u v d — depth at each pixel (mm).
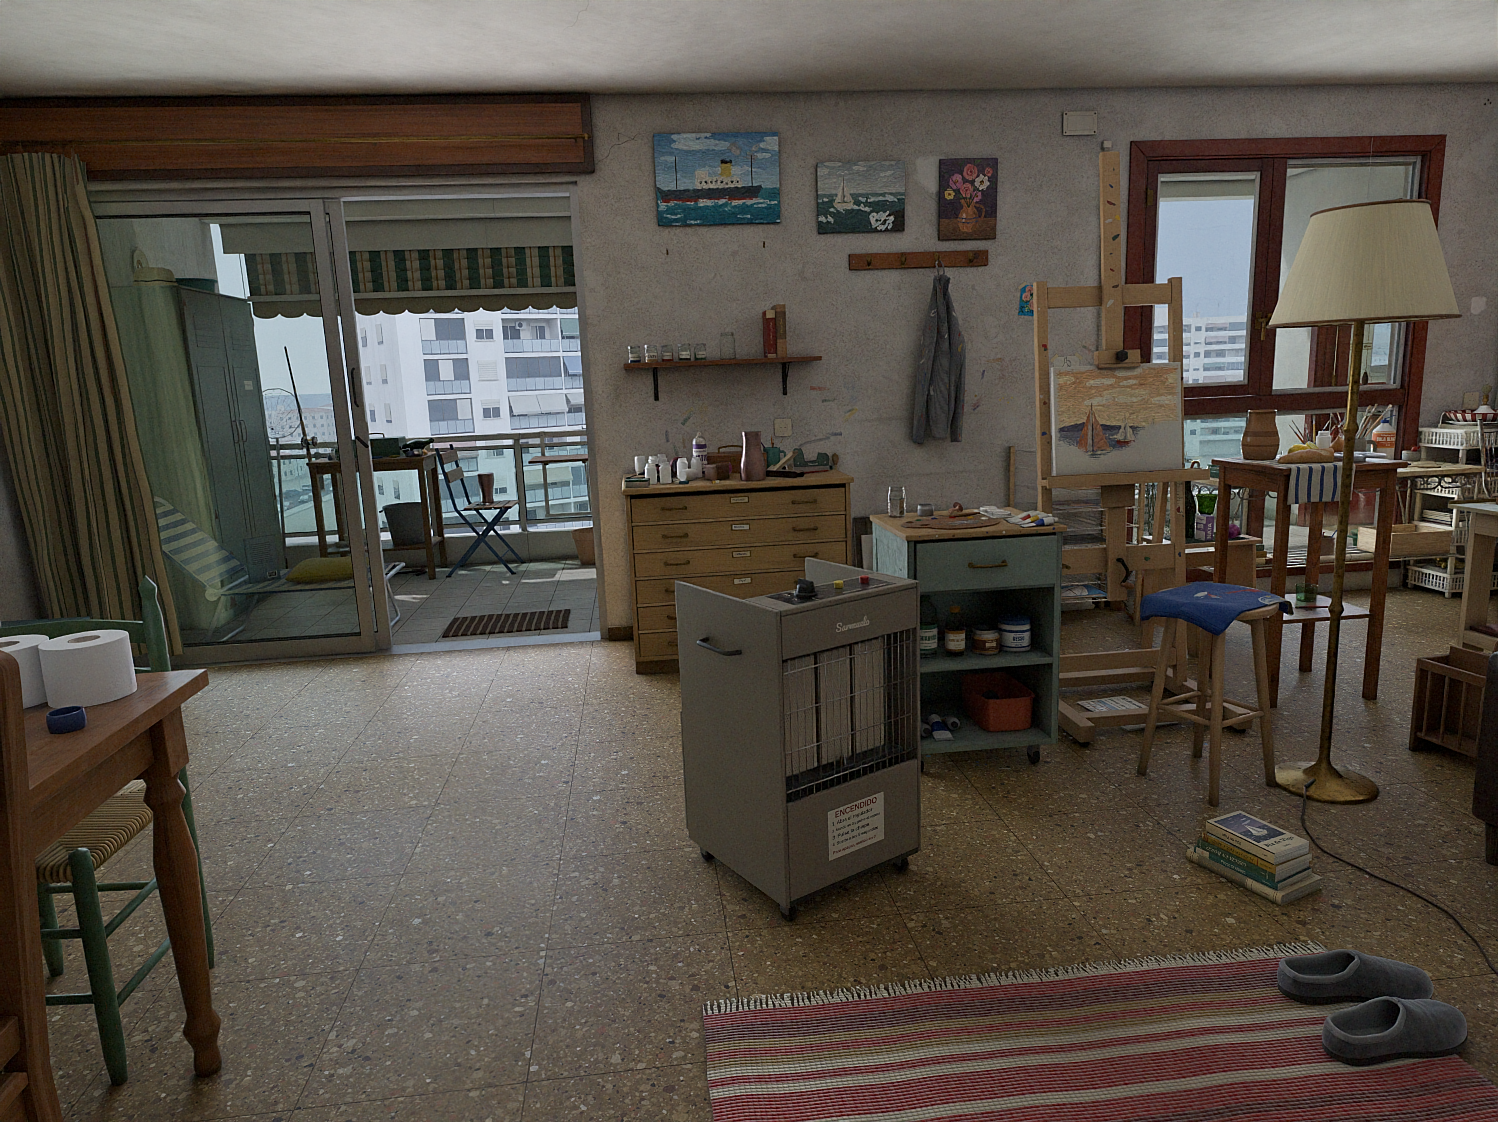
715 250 4257
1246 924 2069
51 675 1494
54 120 3843
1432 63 4163
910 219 4327
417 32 3297
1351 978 1788
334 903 2305
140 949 2148
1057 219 4400
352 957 2082
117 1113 1658
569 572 6198
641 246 4219
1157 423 3272
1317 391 4725
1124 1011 1801
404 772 3074
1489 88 4513
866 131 4236
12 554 4056
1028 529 2729
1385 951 1958
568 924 2173
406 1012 1891
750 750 2130
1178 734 3124
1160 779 2796
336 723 3554
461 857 2503
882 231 4312
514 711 3604
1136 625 4404
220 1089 1704
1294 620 3284
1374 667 3334
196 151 3920
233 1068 1756
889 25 3414
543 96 4031
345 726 3519
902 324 4410
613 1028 1819
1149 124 4368
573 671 4072
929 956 2000
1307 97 4425
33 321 3910
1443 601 4621
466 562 6632
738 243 4263
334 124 3957
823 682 2158
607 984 1952
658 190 4162
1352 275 2333
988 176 4302
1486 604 3309
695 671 2289
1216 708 2594
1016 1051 1708
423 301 6453
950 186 4293
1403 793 2648
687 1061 1723
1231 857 2235
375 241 6307
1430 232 2320
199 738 3459
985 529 2735
